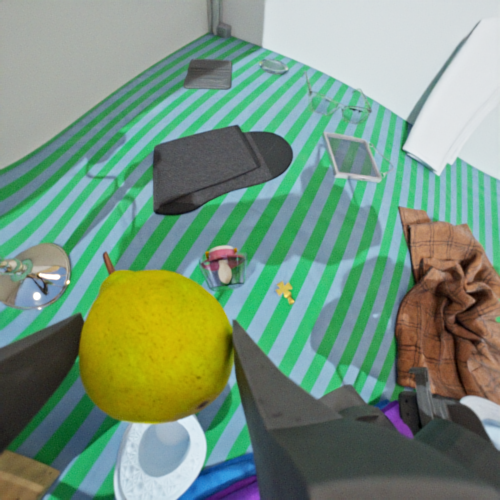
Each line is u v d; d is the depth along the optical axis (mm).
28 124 319
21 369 63
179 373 72
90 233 309
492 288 338
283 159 398
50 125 342
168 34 453
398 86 488
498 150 492
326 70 547
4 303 252
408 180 454
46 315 258
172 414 74
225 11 520
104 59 365
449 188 481
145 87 433
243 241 344
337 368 300
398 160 471
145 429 196
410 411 197
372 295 346
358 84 537
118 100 409
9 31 279
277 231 357
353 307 335
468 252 338
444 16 385
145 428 196
